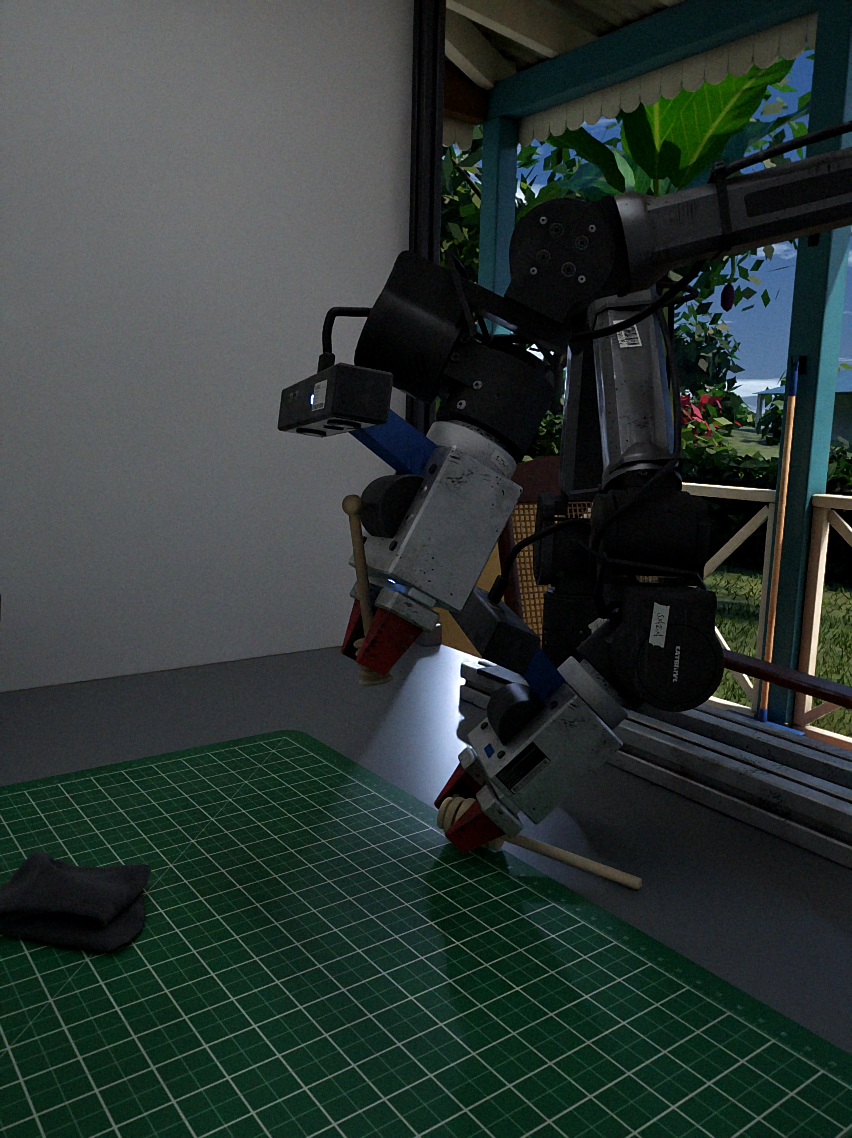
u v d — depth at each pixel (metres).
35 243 0.918
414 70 1.127
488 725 0.652
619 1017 0.455
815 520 3.010
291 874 0.590
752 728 0.793
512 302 0.514
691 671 0.544
